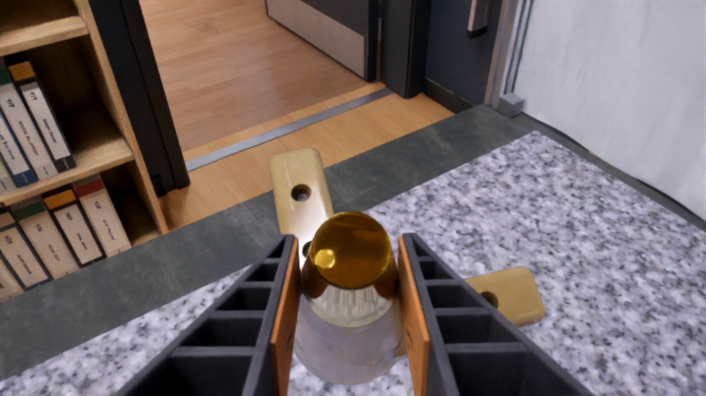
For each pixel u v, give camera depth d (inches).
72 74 52.85
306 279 4.74
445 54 80.63
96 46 41.17
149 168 65.86
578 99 29.09
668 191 26.37
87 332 20.49
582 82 28.43
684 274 22.32
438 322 3.84
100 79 47.45
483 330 3.87
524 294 7.98
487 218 25.22
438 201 26.22
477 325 3.85
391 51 85.12
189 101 88.00
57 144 44.79
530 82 31.33
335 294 4.27
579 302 21.28
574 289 21.81
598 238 24.08
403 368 19.11
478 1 65.62
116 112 46.69
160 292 22.02
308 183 8.55
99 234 52.46
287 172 8.69
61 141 44.86
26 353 19.75
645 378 18.60
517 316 7.81
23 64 39.66
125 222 60.08
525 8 28.79
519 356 3.39
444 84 83.71
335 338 5.56
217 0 124.92
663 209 25.55
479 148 29.77
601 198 26.25
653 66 24.30
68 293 22.01
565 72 29.09
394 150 29.71
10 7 43.45
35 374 19.01
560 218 25.16
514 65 31.28
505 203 26.05
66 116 53.95
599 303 21.22
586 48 27.40
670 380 18.51
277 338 3.66
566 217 25.20
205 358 3.38
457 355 3.38
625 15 24.70
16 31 39.36
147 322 20.79
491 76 32.07
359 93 89.26
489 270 22.69
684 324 20.35
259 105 86.63
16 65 39.40
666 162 25.82
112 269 23.04
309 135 79.58
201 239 24.42
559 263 22.94
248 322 3.83
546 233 24.38
